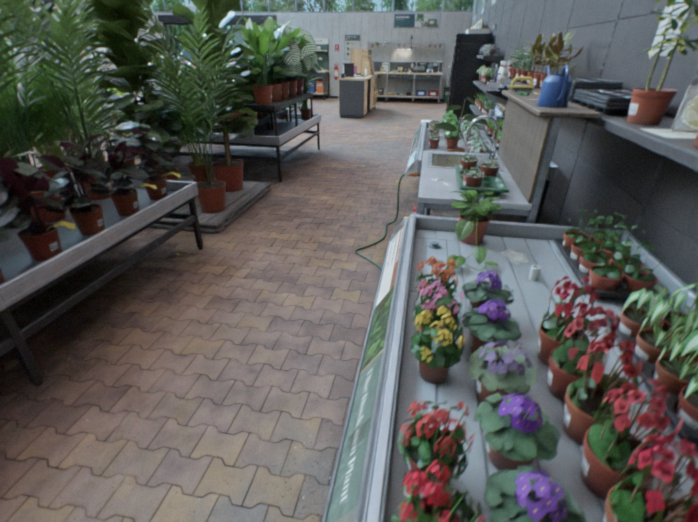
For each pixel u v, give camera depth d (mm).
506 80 3909
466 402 991
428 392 1018
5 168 1822
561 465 844
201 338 2290
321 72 13006
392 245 1880
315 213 4075
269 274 2953
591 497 785
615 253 1503
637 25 2076
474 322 1097
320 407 1855
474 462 847
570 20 3121
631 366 769
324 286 2809
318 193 4650
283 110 6205
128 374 2034
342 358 2152
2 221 1879
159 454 1635
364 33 12923
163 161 2787
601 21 2533
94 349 2200
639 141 1375
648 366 1051
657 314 1022
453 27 12388
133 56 3419
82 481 1534
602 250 1477
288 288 2781
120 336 2301
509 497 670
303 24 13136
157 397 1901
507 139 2498
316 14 12927
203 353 2178
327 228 3732
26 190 1870
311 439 1702
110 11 3208
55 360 2122
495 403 854
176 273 2952
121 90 3656
